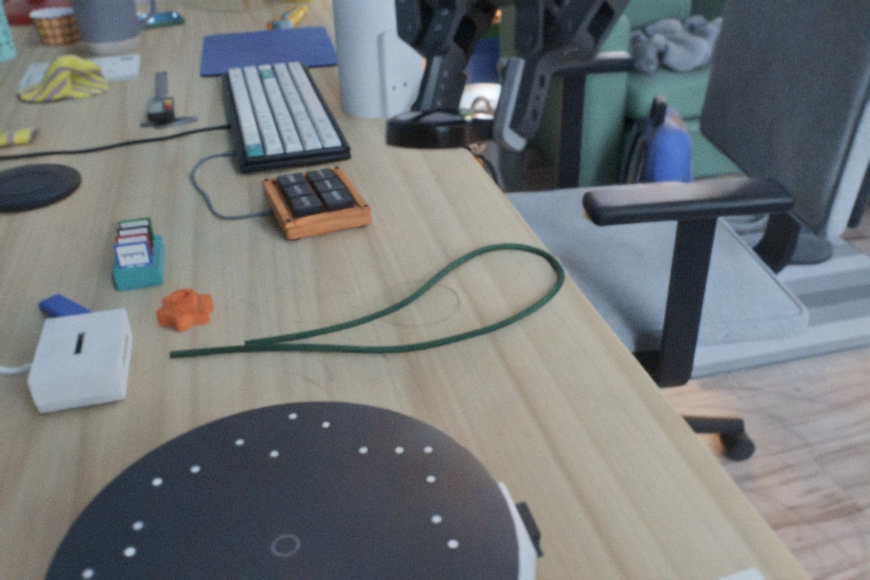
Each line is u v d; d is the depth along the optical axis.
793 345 1.791
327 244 0.671
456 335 0.541
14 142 0.887
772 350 1.777
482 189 0.757
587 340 0.542
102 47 1.203
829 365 1.731
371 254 0.654
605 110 2.055
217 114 0.965
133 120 0.955
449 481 0.381
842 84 0.988
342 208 0.689
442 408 0.485
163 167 0.826
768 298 1.112
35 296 0.612
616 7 0.362
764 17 1.173
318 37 1.255
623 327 1.069
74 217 0.730
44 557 0.397
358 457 0.397
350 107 0.943
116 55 1.212
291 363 0.529
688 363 1.023
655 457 0.444
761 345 1.794
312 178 0.728
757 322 1.075
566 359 0.524
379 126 0.913
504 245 0.651
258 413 0.428
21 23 1.398
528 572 0.362
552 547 0.393
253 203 0.745
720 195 0.896
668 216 0.888
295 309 0.586
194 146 0.875
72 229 0.709
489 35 3.044
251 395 0.501
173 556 0.348
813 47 1.049
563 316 0.568
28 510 0.424
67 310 0.575
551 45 0.362
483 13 0.402
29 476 0.446
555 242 1.263
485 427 0.470
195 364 0.531
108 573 0.341
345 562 0.342
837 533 1.343
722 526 0.401
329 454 0.399
